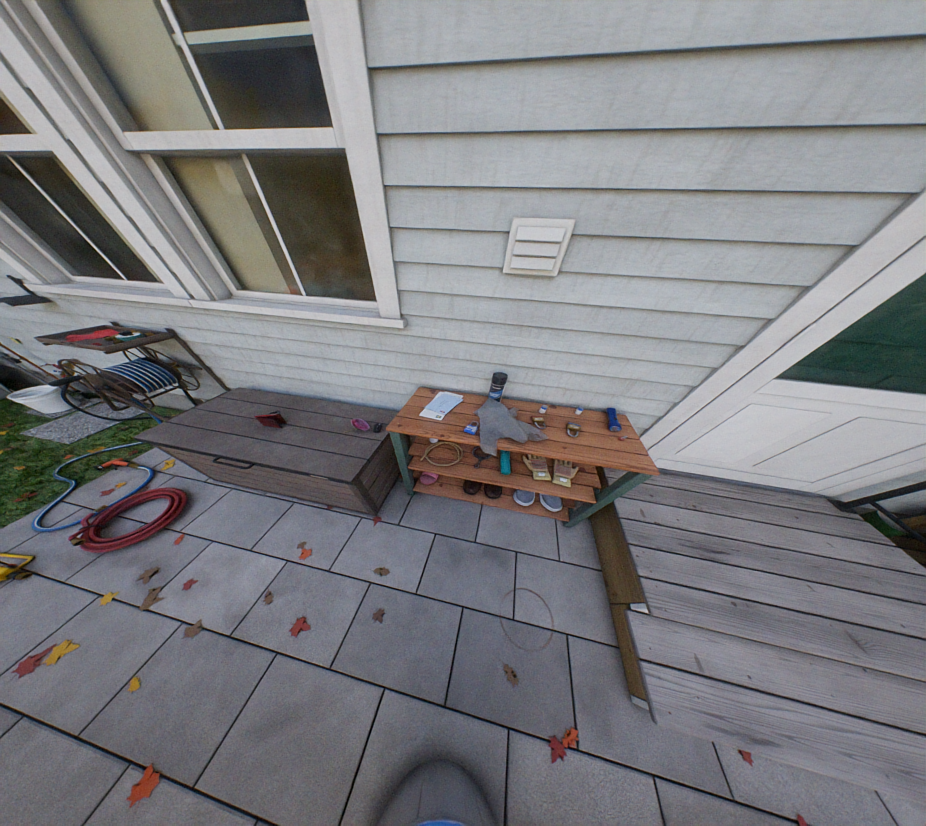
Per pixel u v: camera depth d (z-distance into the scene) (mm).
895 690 797
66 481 1475
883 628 820
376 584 1133
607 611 1058
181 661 883
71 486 1441
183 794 674
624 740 779
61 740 737
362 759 732
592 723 804
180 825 638
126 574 1098
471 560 1208
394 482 1557
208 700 811
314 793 683
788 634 794
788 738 708
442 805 541
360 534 1293
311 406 1407
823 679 811
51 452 1676
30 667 854
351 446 1147
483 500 1385
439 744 758
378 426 1261
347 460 1072
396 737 766
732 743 696
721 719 732
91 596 1027
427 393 1207
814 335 728
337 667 886
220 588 1069
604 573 1166
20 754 714
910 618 844
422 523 1358
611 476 1328
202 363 1505
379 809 668
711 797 703
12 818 637
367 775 709
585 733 787
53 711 780
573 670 904
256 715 790
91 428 1883
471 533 1322
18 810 646
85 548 1140
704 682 794
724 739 701
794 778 734
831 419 931
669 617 819
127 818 643
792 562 986
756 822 674
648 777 726
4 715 769
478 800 609
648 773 741
